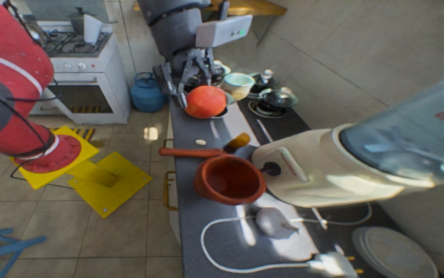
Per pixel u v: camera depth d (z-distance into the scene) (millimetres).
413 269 214
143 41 1202
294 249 241
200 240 248
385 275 220
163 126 1510
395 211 269
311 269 226
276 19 538
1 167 1205
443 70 222
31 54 309
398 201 266
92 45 910
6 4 666
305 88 434
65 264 823
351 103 330
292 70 475
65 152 497
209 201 289
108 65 956
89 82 895
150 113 1637
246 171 246
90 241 891
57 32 1031
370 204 286
